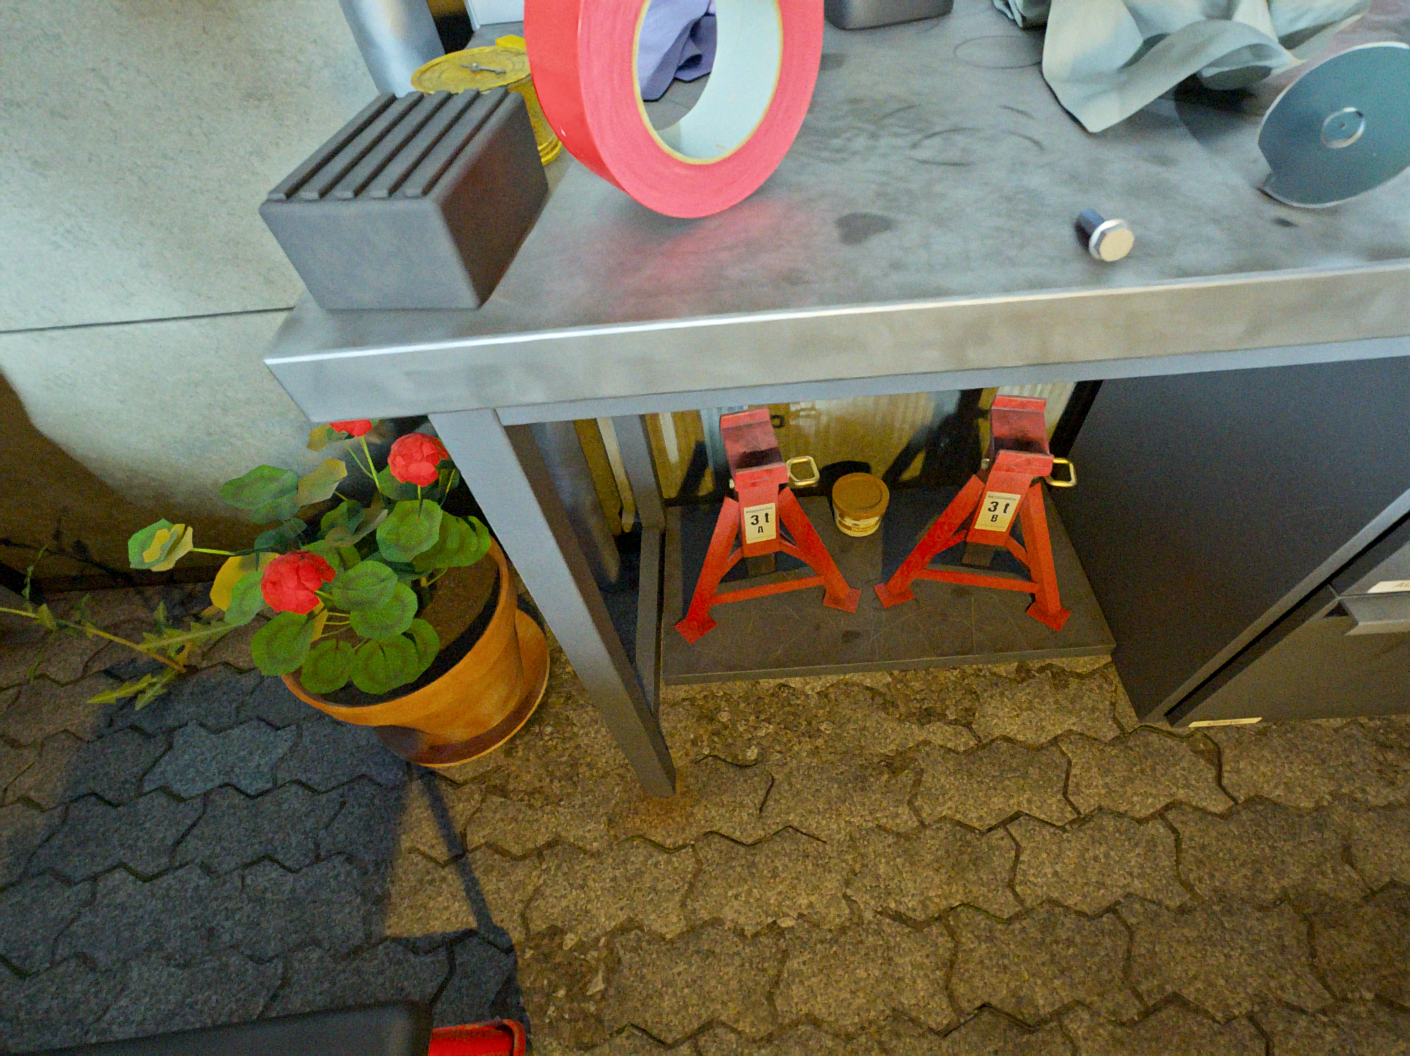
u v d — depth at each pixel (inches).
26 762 42.93
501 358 11.31
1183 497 29.06
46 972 35.39
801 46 11.92
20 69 25.46
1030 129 14.52
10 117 26.74
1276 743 38.01
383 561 29.52
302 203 10.27
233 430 40.50
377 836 38.42
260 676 45.74
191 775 41.59
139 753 42.77
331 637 35.76
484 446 15.37
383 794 39.94
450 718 36.80
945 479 45.03
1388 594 22.61
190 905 36.86
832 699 41.74
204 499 45.41
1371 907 32.87
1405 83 10.34
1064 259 11.25
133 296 33.15
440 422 14.72
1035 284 10.85
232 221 30.34
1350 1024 30.23
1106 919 33.29
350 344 11.19
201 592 50.70
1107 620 36.22
